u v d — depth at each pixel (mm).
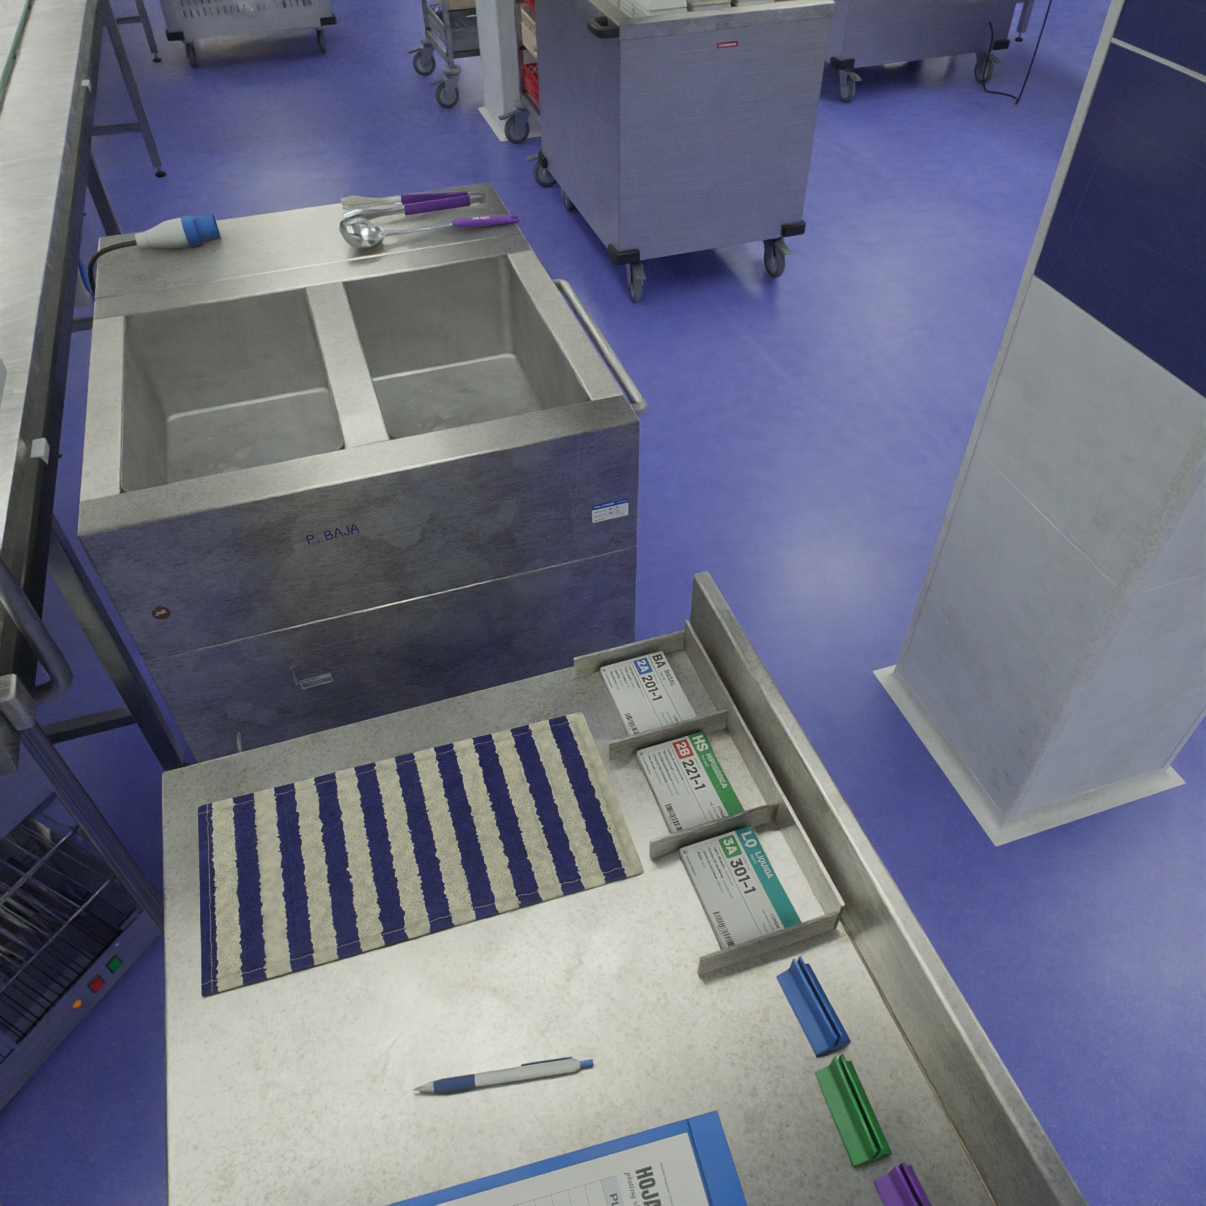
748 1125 746
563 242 3818
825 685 2212
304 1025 803
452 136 4627
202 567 1340
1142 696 1733
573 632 1683
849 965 834
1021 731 1801
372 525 1384
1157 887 1852
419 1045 791
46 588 2464
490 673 1687
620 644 1747
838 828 822
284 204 4099
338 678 1575
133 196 4173
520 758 985
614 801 948
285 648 1493
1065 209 1405
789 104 3136
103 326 1617
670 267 3660
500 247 1807
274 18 5280
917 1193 688
